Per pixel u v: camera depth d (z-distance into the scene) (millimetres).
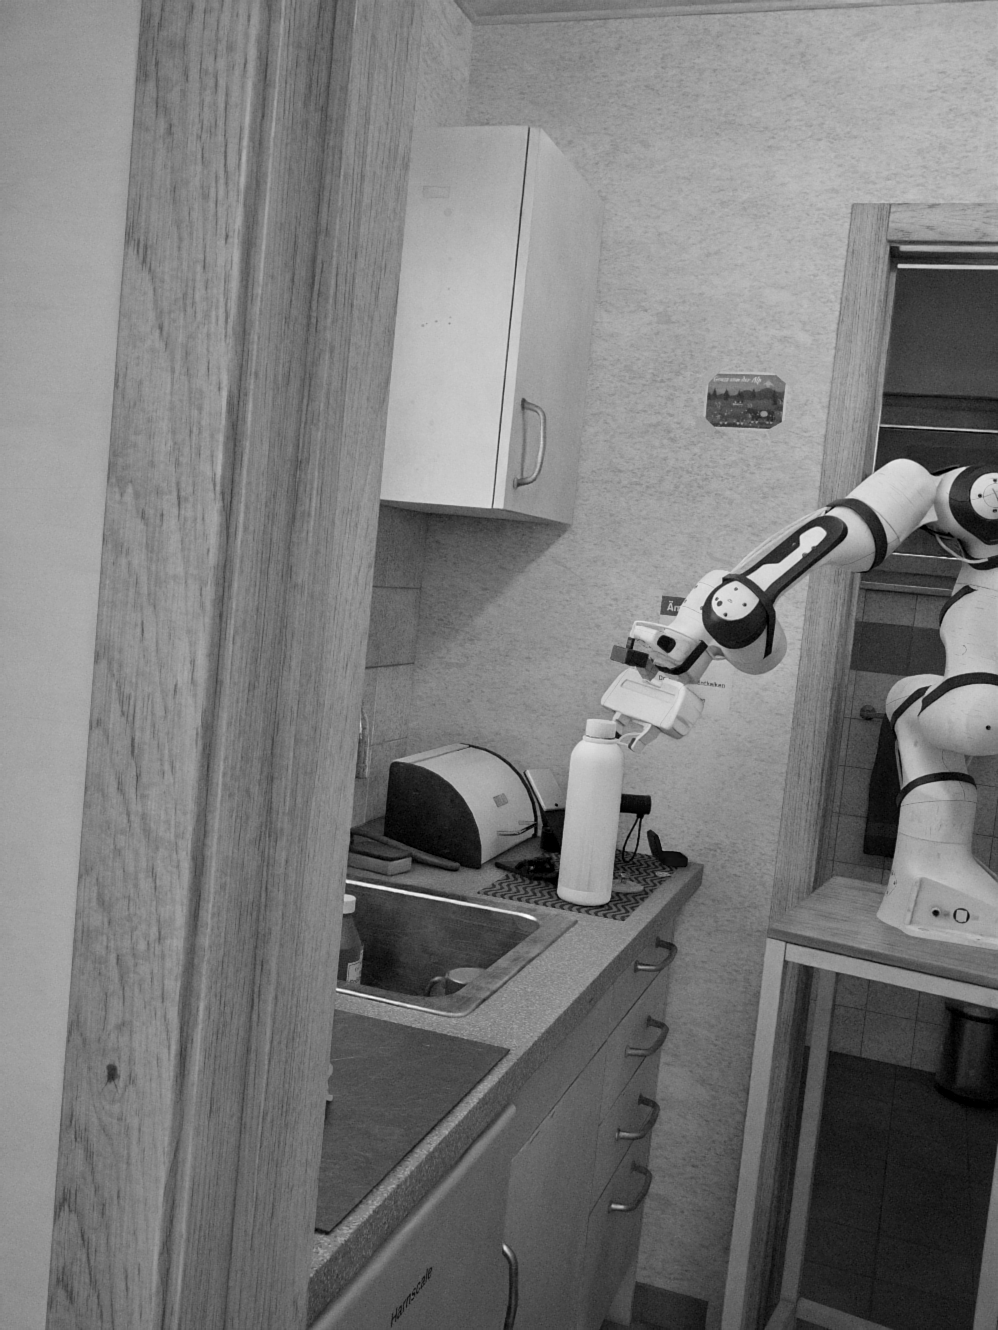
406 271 2056
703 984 2362
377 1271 1013
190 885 602
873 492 1908
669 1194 2401
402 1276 1066
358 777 1704
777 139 2253
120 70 607
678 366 2328
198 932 613
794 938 1853
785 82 2244
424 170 2039
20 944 649
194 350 586
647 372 2348
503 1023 1418
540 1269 1686
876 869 3897
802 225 2245
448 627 2500
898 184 2190
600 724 1937
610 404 2373
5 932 651
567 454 2312
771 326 2270
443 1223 1153
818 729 2262
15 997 651
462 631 2490
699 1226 2384
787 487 2273
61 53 618
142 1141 615
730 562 2312
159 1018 608
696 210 2305
